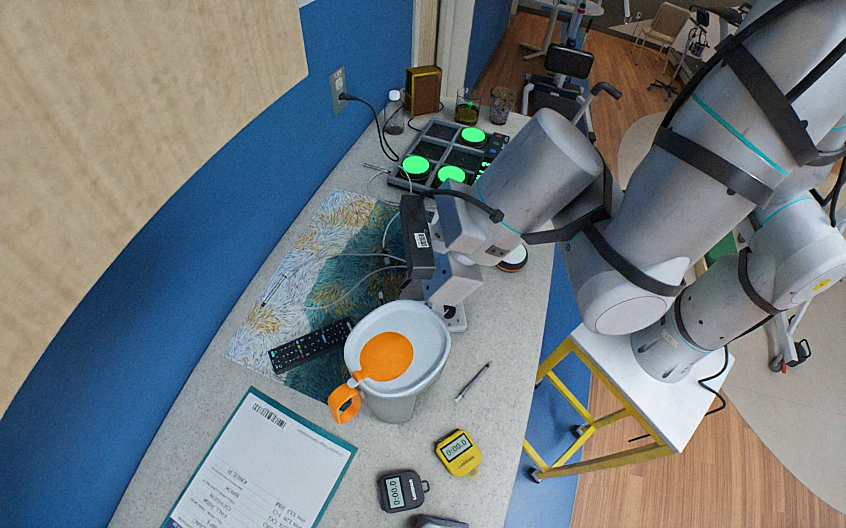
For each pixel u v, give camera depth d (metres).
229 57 0.136
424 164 0.891
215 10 0.117
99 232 0.102
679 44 4.504
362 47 0.862
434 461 0.528
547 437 1.361
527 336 0.670
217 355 0.610
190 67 0.118
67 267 0.092
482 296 0.721
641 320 0.324
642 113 3.163
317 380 0.597
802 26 0.131
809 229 0.309
